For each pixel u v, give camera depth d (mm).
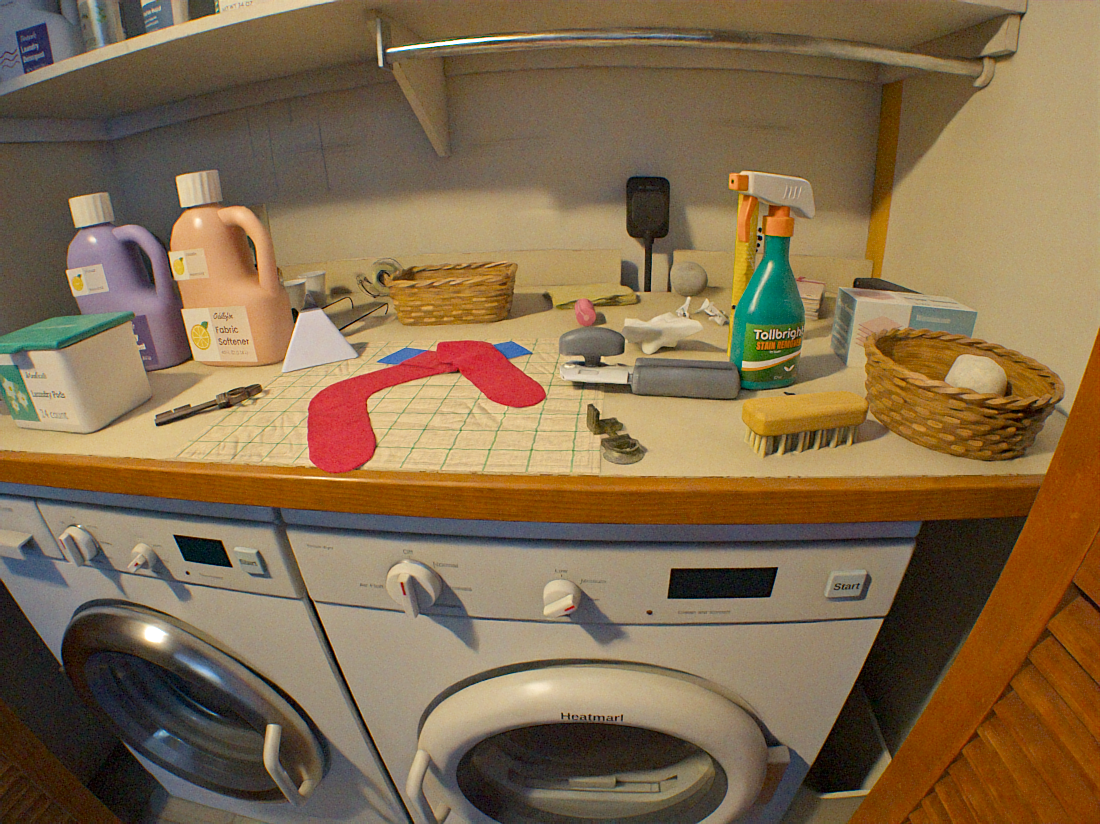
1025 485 378
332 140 980
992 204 598
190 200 599
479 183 1008
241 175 1017
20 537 533
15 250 792
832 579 452
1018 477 387
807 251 1014
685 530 446
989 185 599
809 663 518
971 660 348
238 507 478
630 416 513
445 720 551
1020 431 393
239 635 575
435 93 861
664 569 464
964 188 655
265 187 1028
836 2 558
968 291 670
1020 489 379
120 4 599
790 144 925
